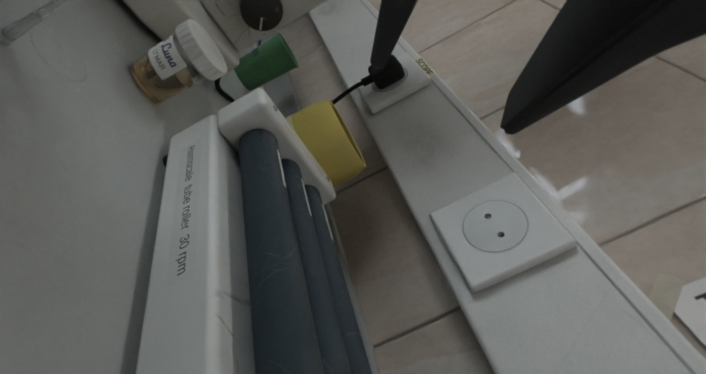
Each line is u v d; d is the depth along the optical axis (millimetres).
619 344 242
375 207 448
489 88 494
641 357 234
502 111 460
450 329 327
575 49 65
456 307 337
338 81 663
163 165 294
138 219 238
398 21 67
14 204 169
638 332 242
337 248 423
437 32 629
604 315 255
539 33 521
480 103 484
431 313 342
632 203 330
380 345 347
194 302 184
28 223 171
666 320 240
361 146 528
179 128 349
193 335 172
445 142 415
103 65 286
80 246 190
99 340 174
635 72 414
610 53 58
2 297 146
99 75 275
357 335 240
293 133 319
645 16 53
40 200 182
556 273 284
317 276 231
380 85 501
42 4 256
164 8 364
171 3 363
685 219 305
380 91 508
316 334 182
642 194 331
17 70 208
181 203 240
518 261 292
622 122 383
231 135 290
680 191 320
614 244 316
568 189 362
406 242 400
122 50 323
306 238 252
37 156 193
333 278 266
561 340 256
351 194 478
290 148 310
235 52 465
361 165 388
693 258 287
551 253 287
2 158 175
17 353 142
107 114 262
